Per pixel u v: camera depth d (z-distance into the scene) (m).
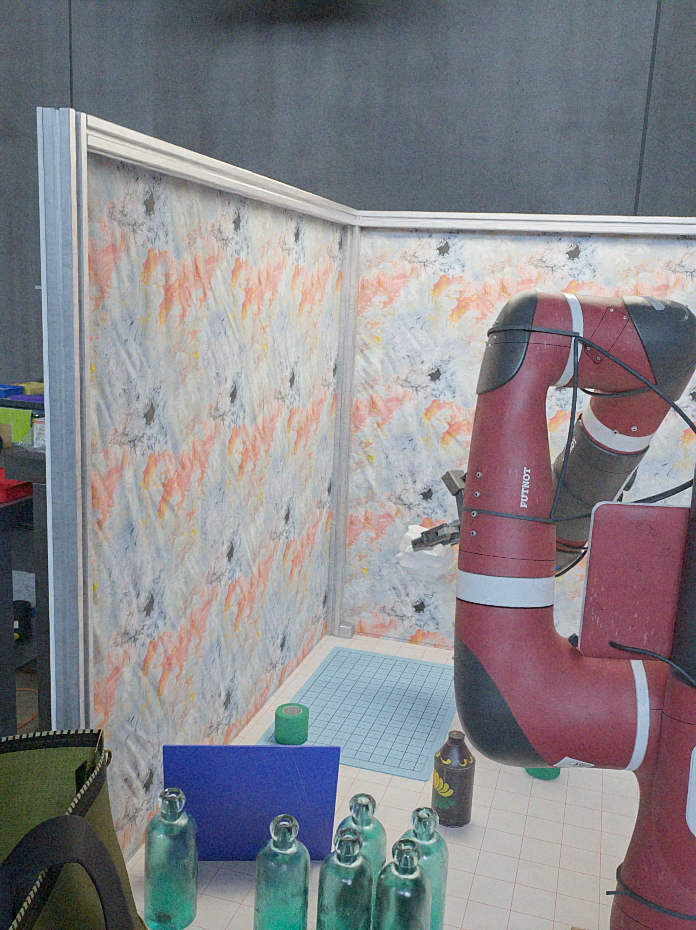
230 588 1.401
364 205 4.484
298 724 1.463
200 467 1.249
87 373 0.903
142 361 1.064
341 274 1.789
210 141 4.691
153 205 1.052
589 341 0.905
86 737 0.639
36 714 2.980
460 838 1.248
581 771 1.441
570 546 1.204
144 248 1.042
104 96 4.843
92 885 0.527
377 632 1.945
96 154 0.925
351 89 4.401
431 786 1.375
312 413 1.704
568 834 1.270
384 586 1.920
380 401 1.847
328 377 1.777
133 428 1.060
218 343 1.264
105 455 1.006
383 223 1.747
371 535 1.908
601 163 4.090
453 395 1.799
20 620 2.745
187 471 1.211
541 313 0.920
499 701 0.903
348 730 1.531
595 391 1.041
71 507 0.910
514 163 4.213
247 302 1.348
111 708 1.080
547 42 4.073
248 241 1.328
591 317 0.921
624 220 1.617
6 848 0.630
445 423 1.814
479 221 1.699
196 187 1.151
